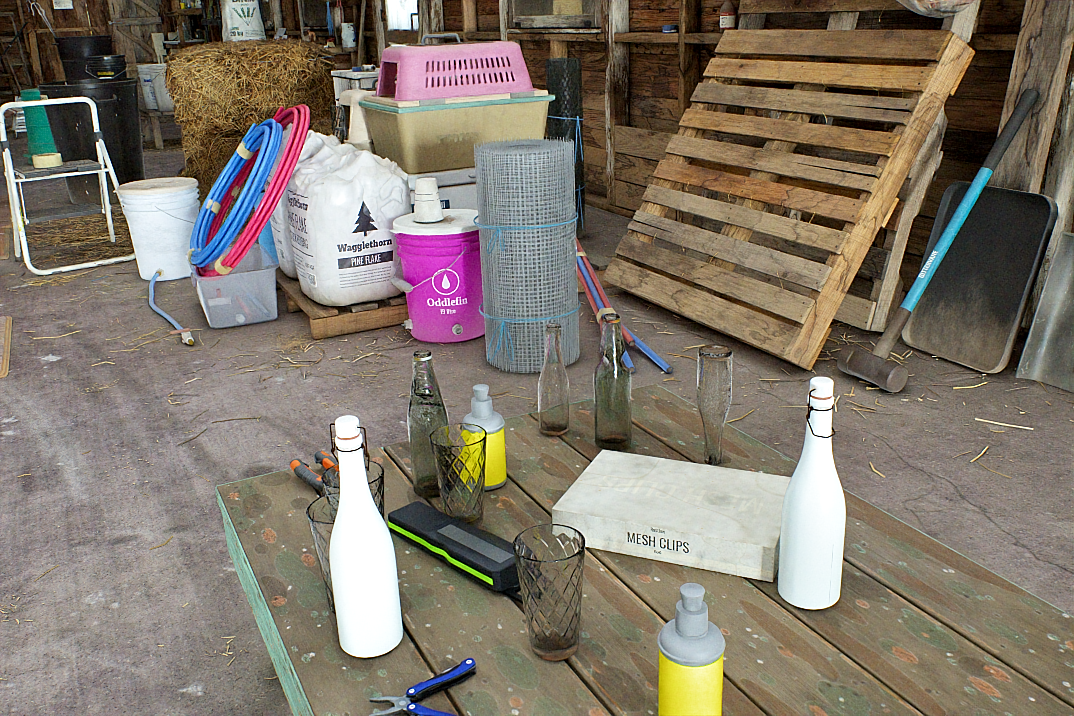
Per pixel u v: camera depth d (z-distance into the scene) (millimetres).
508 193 2698
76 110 5639
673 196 3413
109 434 2563
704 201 3264
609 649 1112
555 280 2791
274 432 2533
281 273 3742
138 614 1776
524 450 1621
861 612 1161
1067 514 1981
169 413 2685
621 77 4780
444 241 3015
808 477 1125
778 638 1119
